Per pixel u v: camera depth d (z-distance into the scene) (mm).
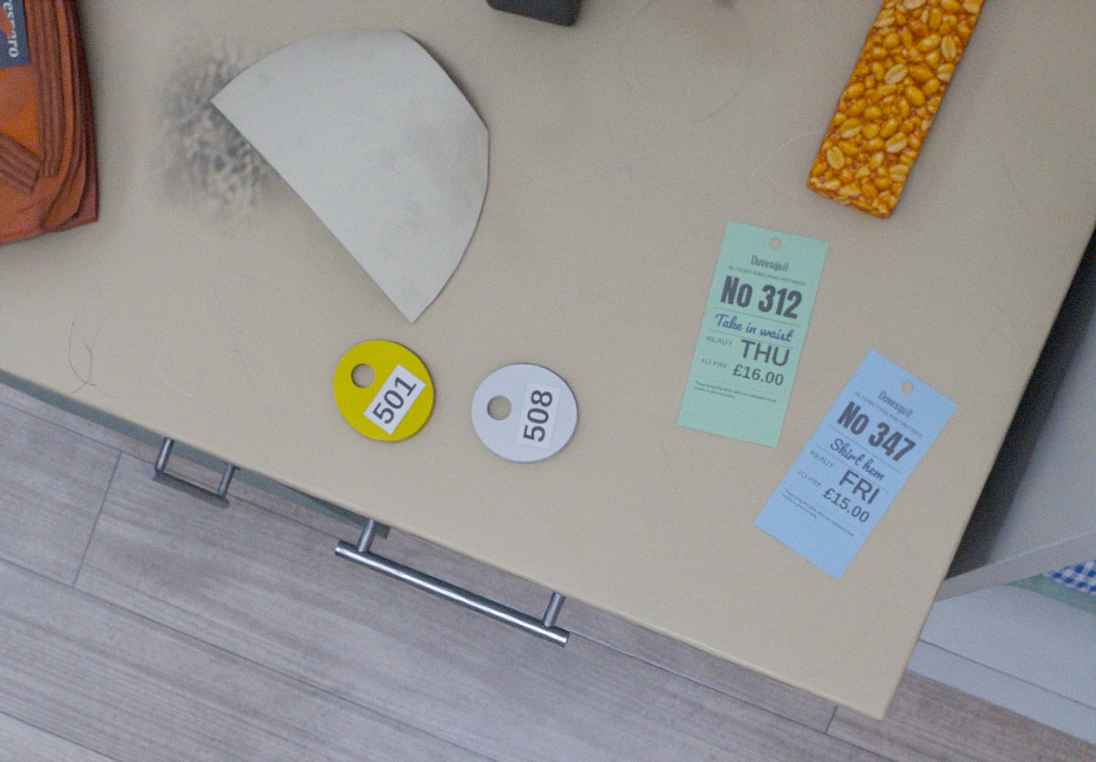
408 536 1522
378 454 618
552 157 601
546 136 600
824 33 586
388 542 1525
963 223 586
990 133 582
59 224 609
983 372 590
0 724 1584
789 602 605
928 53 569
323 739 1549
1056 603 1047
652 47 593
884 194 575
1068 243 583
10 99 594
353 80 584
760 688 1498
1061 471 539
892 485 597
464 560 1518
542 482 612
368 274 599
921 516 597
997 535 610
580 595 614
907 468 596
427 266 601
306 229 613
